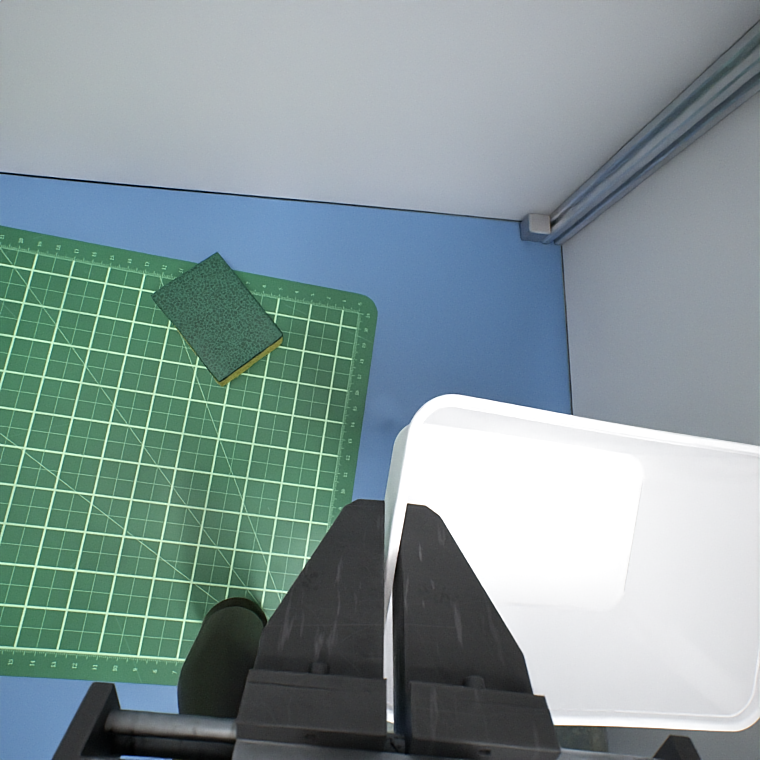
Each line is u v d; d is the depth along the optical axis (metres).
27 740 0.311
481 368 0.405
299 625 0.137
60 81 0.275
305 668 0.127
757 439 0.250
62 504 0.333
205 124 0.310
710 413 0.278
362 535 0.169
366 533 0.170
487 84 0.276
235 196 0.391
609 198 0.360
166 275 0.369
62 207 0.366
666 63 0.261
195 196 0.385
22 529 0.326
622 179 0.333
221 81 0.274
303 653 0.130
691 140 0.293
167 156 0.342
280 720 0.109
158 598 0.334
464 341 0.406
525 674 0.132
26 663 0.315
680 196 0.304
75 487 0.336
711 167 0.282
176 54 0.256
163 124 0.310
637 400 0.336
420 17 0.235
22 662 0.315
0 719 0.310
